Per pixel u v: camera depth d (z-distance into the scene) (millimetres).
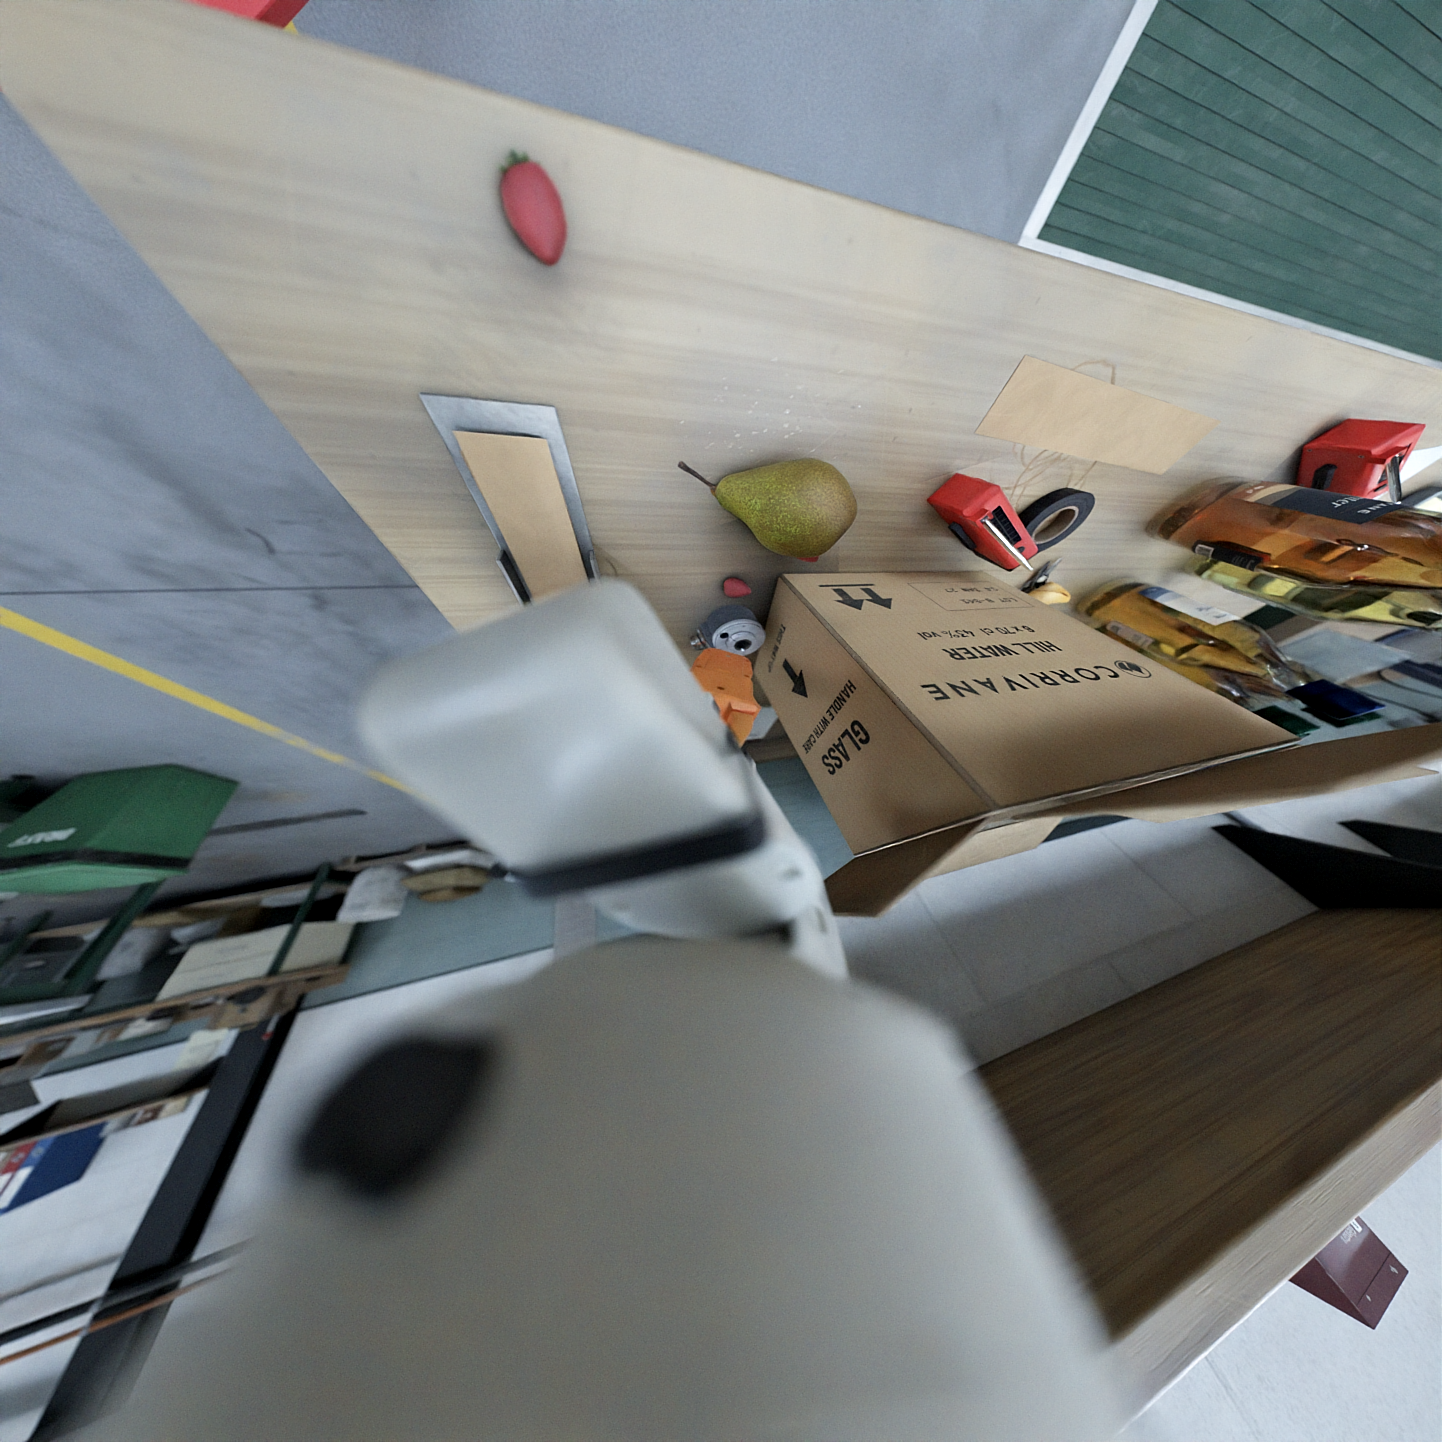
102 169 121
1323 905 594
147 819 1212
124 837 1151
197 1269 1712
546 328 174
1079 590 487
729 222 158
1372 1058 295
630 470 236
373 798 1910
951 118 500
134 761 1262
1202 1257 199
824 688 297
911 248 177
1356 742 170
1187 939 541
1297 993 399
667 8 400
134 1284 1677
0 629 800
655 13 401
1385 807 792
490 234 148
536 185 131
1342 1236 291
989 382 238
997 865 600
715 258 166
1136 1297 190
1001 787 172
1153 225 638
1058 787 175
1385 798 813
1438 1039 297
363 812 2058
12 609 771
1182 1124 279
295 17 366
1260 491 327
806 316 190
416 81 119
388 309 158
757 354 199
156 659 945
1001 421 262
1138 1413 165
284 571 825
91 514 665
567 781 58
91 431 577
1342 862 569
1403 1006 342
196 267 140
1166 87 515
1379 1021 331
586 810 62
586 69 419
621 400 204
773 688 417
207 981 2098
